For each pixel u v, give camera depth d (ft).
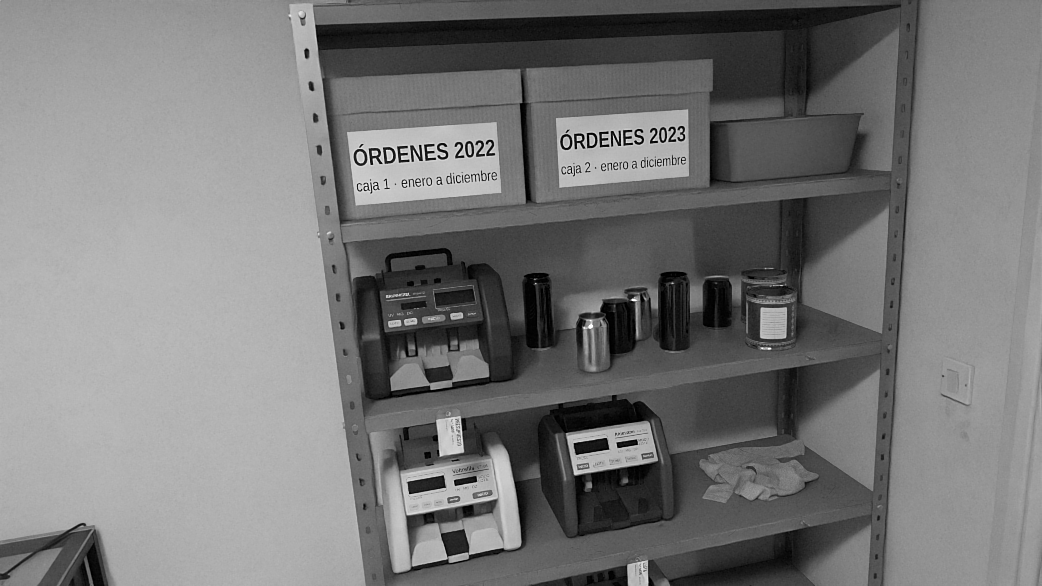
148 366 5.157
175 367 5.202
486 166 4.273
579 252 5.733
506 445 5.950
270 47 4.894
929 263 4.821
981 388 4.528
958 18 4.374
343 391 4.220
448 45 5.161
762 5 4.318
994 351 4.402
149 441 5.272
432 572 4.846
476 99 4.165
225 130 4.941
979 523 4.668
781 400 6.443
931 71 4.618
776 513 5.275
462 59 5.204
